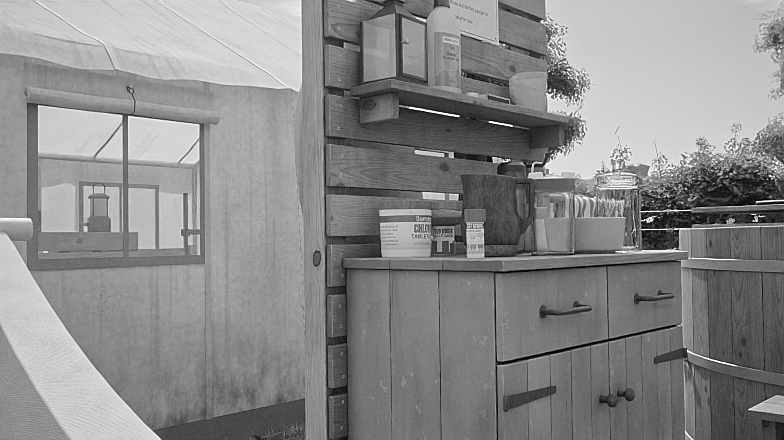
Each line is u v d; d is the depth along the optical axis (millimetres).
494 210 1596
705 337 2749
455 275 1468
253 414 3524
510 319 1413
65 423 609
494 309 1406
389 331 1588
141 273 3141
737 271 2567
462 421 1453
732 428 2592
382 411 1599
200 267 3342
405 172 1838
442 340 1489
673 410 1928
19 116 2795
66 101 2854
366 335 1634
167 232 7334
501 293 1397
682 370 1976
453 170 1975
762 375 2464
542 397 1481
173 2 4738
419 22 1704
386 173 1789
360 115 1725
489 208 1597
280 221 3664
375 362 1615
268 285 3611
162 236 7291
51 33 2930
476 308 1433
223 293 3421
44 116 6068
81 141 6532
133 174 7091
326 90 1685
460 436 1456
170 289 3234
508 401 1397
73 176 6683
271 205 3621
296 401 3711
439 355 1495
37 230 2832
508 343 1406
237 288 3485
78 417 615
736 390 2573
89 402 631
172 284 3241
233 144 3477
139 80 3128
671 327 1945
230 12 5264
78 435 594
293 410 3697
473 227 1520
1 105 2745
